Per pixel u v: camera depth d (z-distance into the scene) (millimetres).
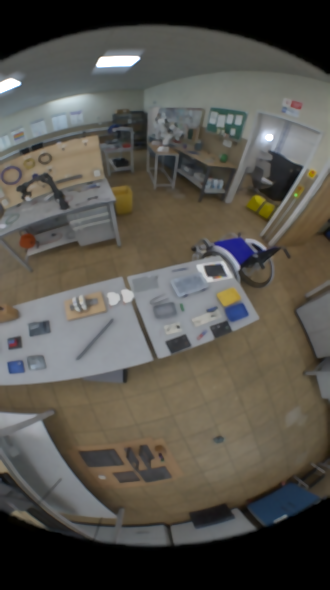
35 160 1019
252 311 912
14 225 1223
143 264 1944
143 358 757
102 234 1775
